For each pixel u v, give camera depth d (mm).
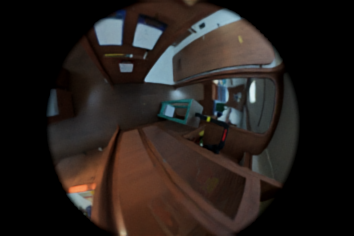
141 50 303
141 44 231
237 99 2349
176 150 550
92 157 539
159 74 1226
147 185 251
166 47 306
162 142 690
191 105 754
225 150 872
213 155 443
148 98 1249
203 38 495
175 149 568
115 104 884
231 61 440
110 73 460
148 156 478
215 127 985
